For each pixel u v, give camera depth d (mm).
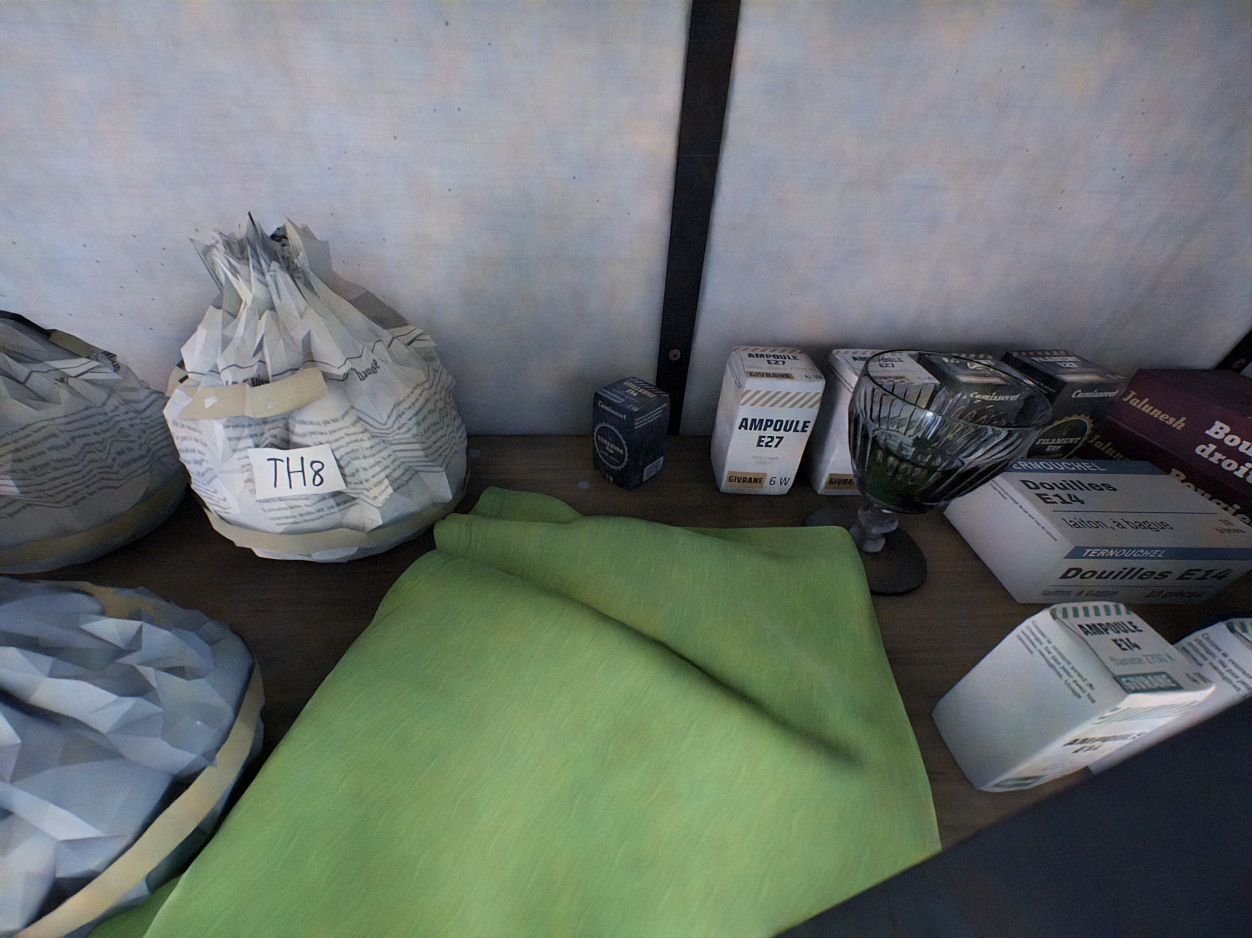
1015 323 420
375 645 243
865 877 169
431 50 282
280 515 255
